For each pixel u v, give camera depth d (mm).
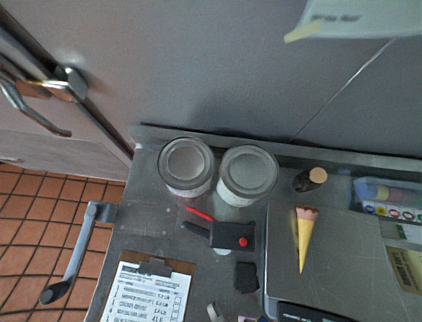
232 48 396
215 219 670
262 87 482
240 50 398
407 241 694
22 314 1405
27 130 877
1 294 1439
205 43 394
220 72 456
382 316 587
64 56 486
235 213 711
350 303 591
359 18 327
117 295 631
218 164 766
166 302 626
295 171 760
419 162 670
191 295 636
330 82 444
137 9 355
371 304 593
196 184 565
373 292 601
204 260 665
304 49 380
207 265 661
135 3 347
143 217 699
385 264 622
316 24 336
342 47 370
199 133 695
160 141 731
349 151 720
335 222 653
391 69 405
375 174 741
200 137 695
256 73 445
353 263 619
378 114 523
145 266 652
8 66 486
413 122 542
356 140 648
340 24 335
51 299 501
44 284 1444
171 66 461
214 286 643
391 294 602
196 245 678
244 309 627
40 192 1627
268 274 606
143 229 688
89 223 597
